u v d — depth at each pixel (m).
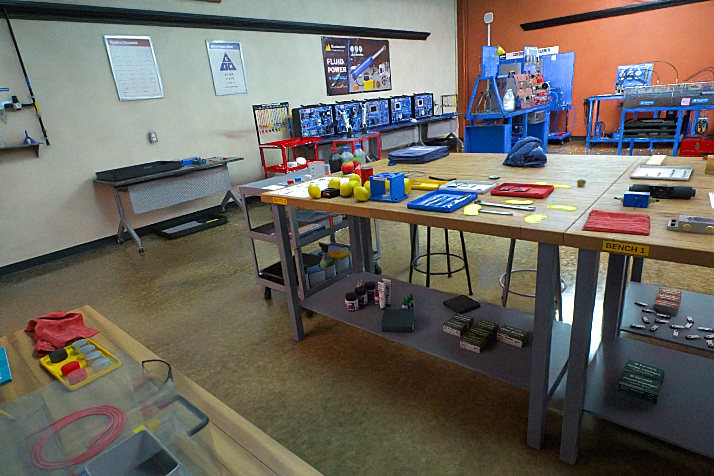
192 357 2.410
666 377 1.596
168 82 4.943
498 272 3.106
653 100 5.021
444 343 1.947
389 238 4.053
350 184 1.922
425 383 2.012
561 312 2.307
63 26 4.098
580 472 1.484
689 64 7.320
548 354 1.466
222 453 0.759
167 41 4.864
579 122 8.722
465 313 2.185
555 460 1.540
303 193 2.104
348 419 1.835
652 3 7.323
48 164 4.174
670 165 1.947
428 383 2.010
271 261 3.759
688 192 1.419
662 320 1.939
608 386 1.581
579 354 1.368
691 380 1.568
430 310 2.248
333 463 1.621
